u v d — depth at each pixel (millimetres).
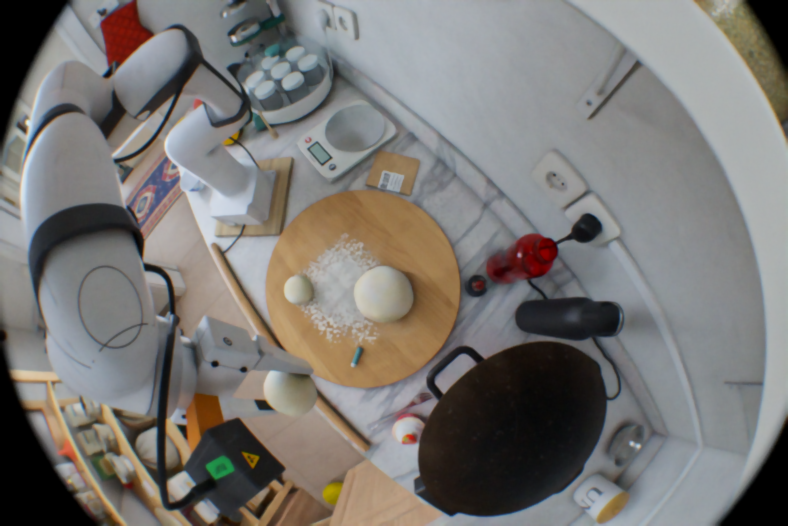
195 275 1377
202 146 304
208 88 187
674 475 203
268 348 182
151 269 110
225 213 454
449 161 559
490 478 310
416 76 436
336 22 438
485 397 364
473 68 320
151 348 73
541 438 322
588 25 145
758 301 83
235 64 585
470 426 348
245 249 528
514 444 323
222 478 77
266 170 559
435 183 574
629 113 180
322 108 621
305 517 843
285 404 207
